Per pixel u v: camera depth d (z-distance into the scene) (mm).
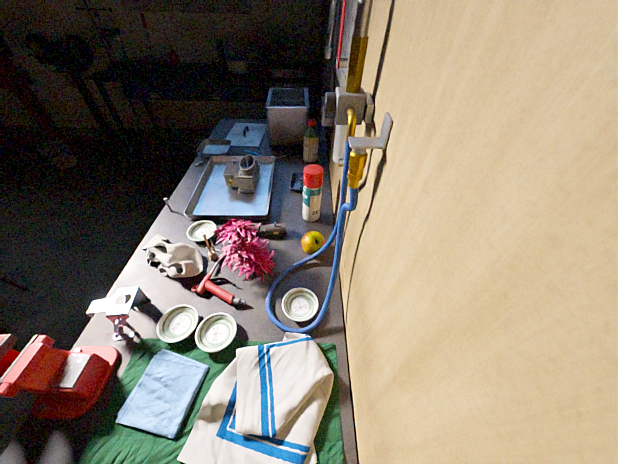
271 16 2351
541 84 121
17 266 1843
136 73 2251
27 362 456
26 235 2061
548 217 116
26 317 1571
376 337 372
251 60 2602
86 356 507
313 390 509
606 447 93
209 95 2199
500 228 144
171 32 2456
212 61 2486
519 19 135
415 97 261
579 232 103
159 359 568
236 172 990
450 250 191
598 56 98
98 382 527
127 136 2564
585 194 101
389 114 341
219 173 1115
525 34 131
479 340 158
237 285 713
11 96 2924
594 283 97
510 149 138
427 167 231
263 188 1039
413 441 245
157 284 712
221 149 1251
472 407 163
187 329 613
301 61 2406
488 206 153
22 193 2453
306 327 612
